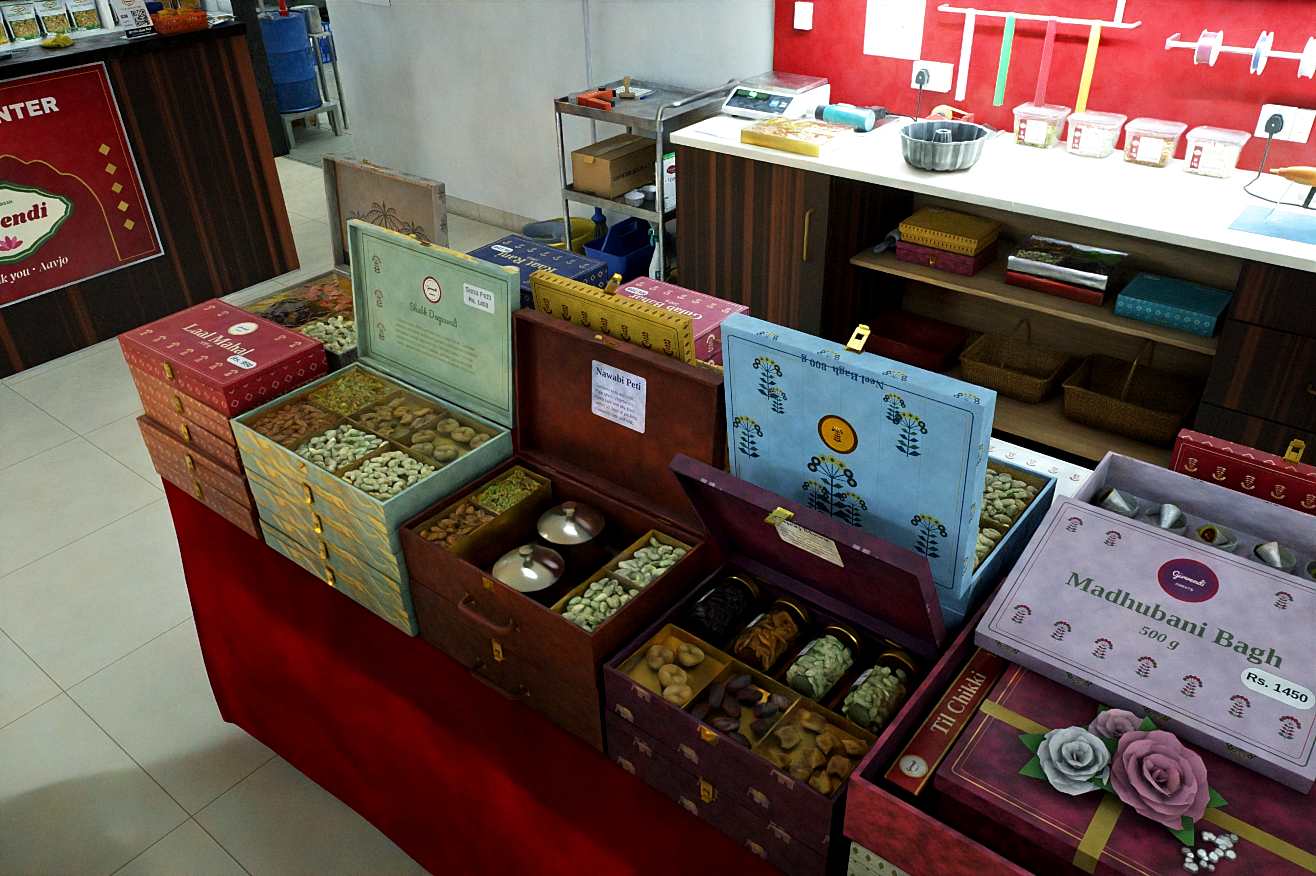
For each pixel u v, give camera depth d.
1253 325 2.505
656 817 1.338
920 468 1.141
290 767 2.267
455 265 1.575
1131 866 0.957
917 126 3.066
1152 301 2.861
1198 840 0.979
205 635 2.218
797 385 1.194
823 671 1.246
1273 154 2.835
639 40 4.068
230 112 4.221
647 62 4.092
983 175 2.917
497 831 1.688
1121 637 1.150
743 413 1.282
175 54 3.971
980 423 1.054
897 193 3.477
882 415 1.134
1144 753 1.013
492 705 1.510
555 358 1.509
